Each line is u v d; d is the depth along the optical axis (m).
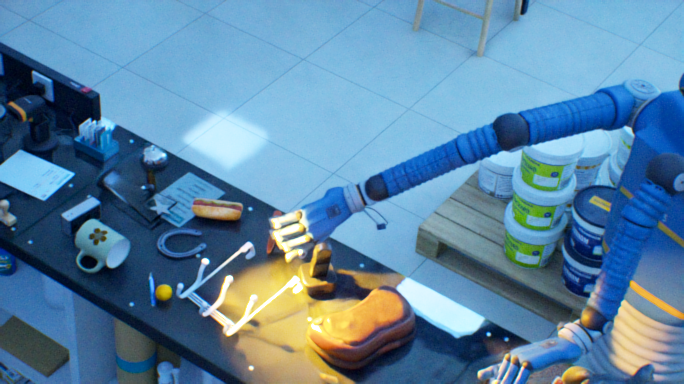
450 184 5.828
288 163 5.855
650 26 6.890
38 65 4.368
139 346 4.041
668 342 4.030
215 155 5.860
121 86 6.184
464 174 5.886
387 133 6.065
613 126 3.856
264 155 5.884
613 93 3.833
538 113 3.738
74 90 4.286
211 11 6.701
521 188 5.009
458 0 6.943
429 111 6.211
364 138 6.025
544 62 6.577
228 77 6.296
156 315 3.732
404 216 5.649
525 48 6.657
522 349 3.365
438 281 5.369
